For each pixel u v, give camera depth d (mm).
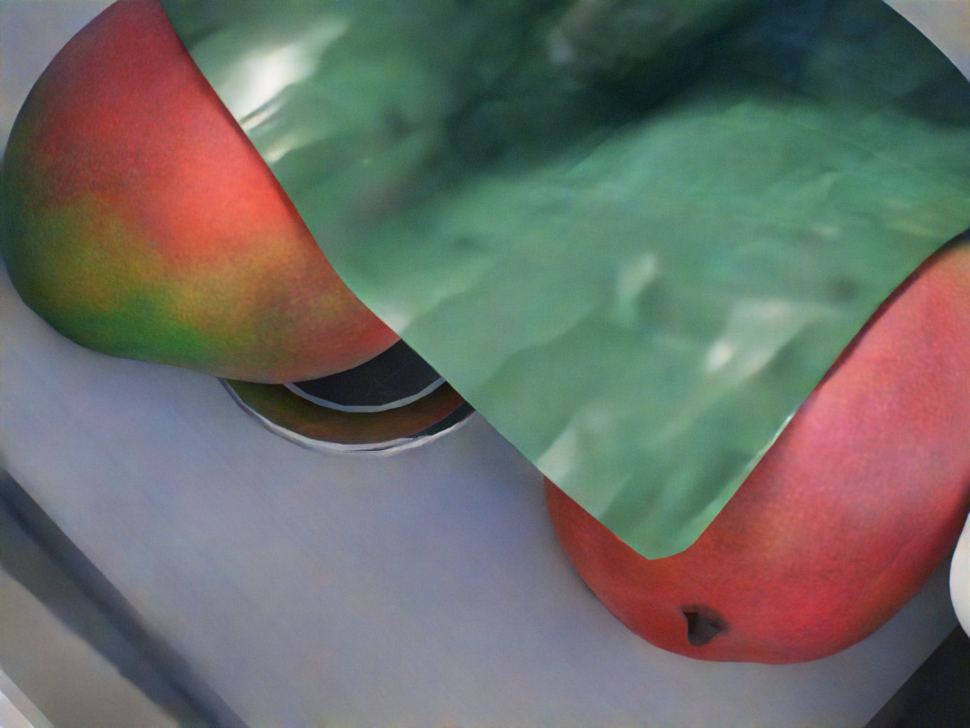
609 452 414
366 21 442
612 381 422
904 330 430
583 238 440
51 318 477
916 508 420
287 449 512
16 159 474
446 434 511
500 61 466
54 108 465
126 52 456
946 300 439
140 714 428
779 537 415
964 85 516
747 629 430
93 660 435
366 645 500
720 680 497
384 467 510
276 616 502
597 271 435
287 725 496
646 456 415
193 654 500
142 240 443
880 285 434
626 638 500
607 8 490
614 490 410
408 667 499
